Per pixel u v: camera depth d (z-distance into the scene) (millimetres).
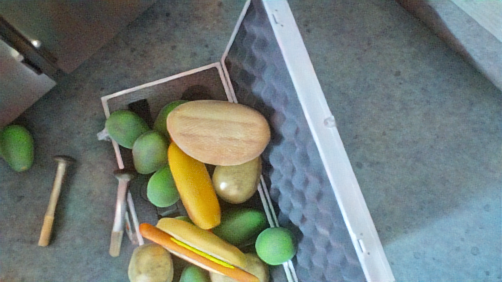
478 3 683
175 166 610
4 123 631
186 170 609
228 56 705
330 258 534
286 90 538
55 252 720
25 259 718
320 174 521
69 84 790
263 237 605
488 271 716
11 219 733
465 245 726
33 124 772
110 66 798
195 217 590
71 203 739
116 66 798
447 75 797
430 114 779
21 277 711
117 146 708
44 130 769
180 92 727
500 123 776
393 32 817
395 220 735
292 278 667
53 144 763
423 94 788
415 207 740
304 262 621
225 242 598
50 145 763
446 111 781
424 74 797
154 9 826
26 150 719
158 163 636
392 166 757
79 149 762
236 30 642
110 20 638
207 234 589
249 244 708
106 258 719
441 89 791
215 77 734
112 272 713
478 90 790
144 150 622
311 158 528
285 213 654
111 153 760
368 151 763
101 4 596
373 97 786
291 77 531
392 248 724
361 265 475
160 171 647
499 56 732
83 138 766
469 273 715
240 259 598
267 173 678
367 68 800
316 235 563
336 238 513
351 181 487
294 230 630
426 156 761
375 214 737
